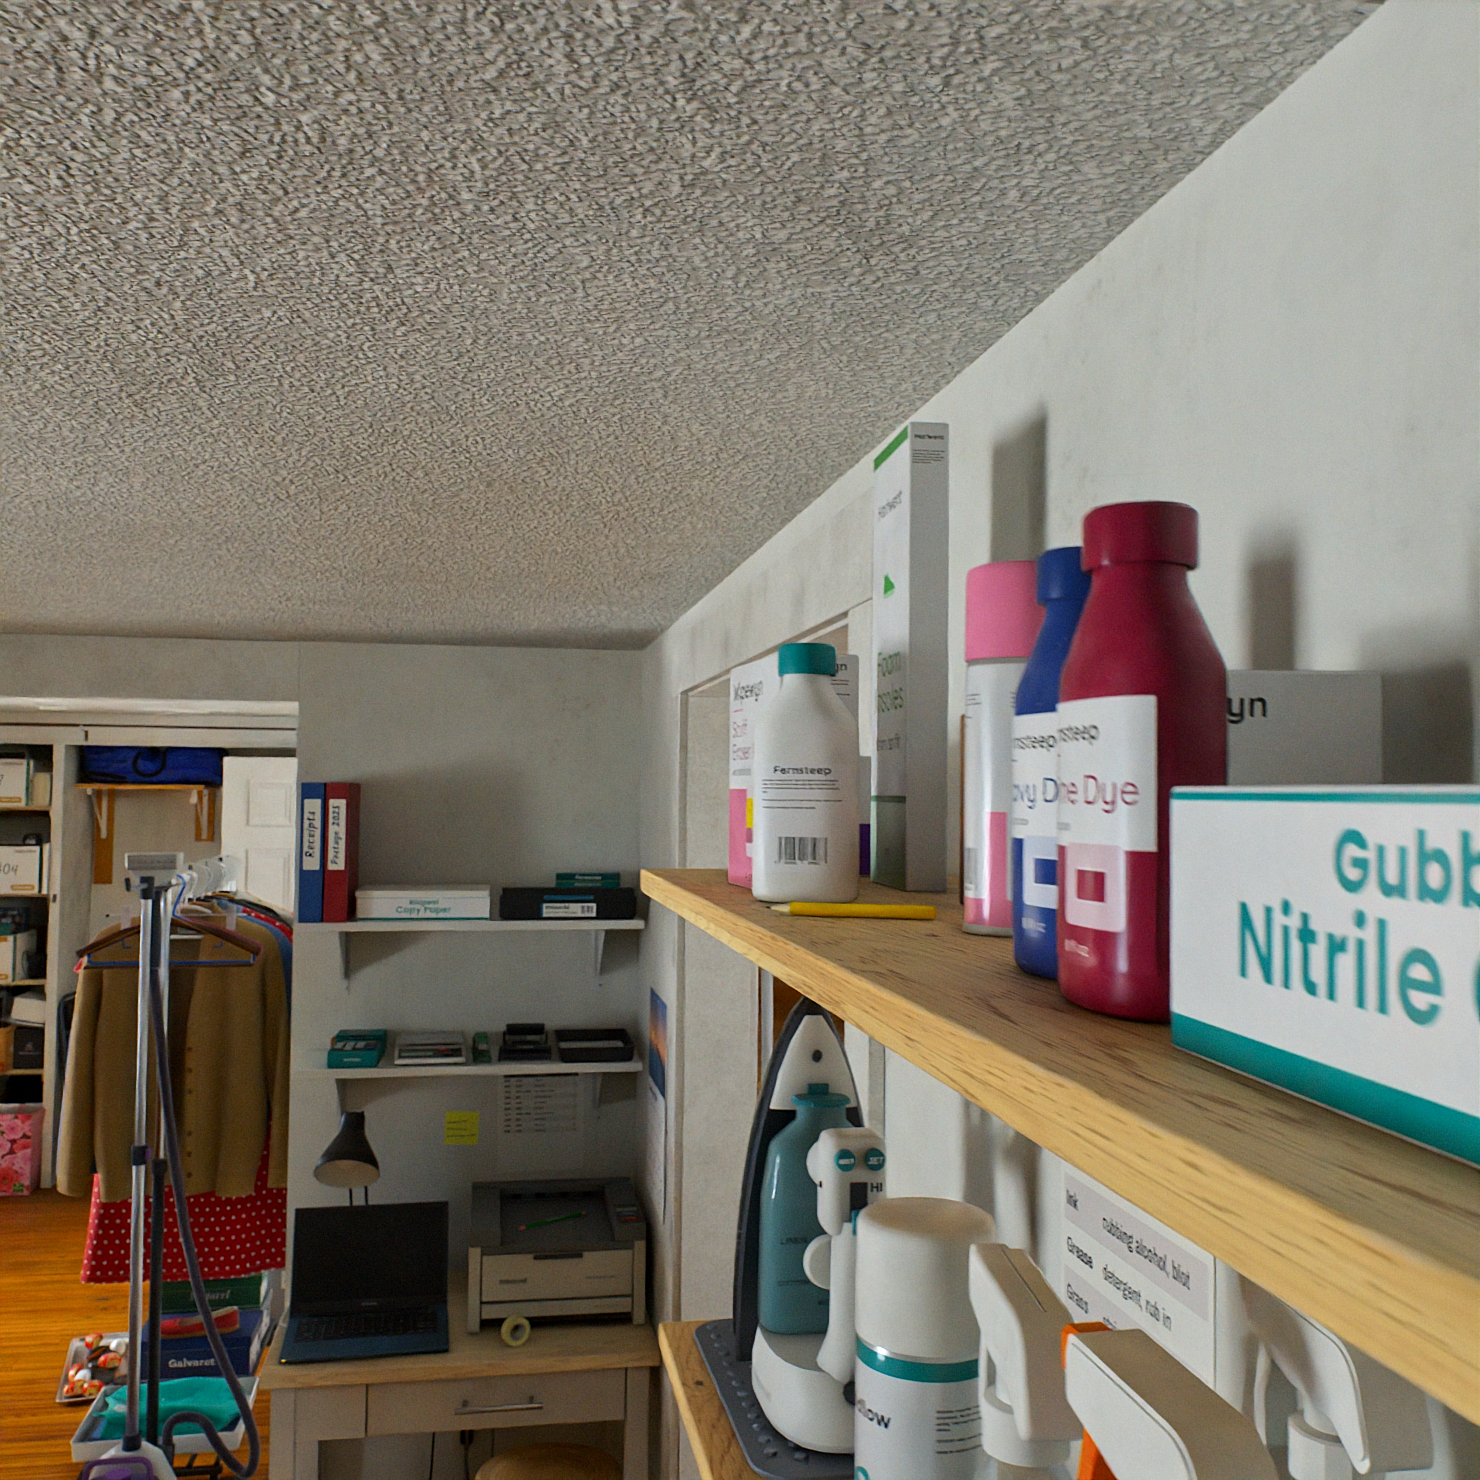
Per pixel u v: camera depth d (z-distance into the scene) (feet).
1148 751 1.280
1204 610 2.394
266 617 9.084
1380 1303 0.664
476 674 10.747
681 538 6.087
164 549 6.520
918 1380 1.997
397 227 2.750
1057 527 3.019
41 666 10.200
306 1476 10.100
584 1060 9.998
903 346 3.445
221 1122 12.277
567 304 3.174
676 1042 8.367
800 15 1.984
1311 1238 0.720
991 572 2.085
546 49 2.083
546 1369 8.905
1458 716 1.765
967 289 3.052
